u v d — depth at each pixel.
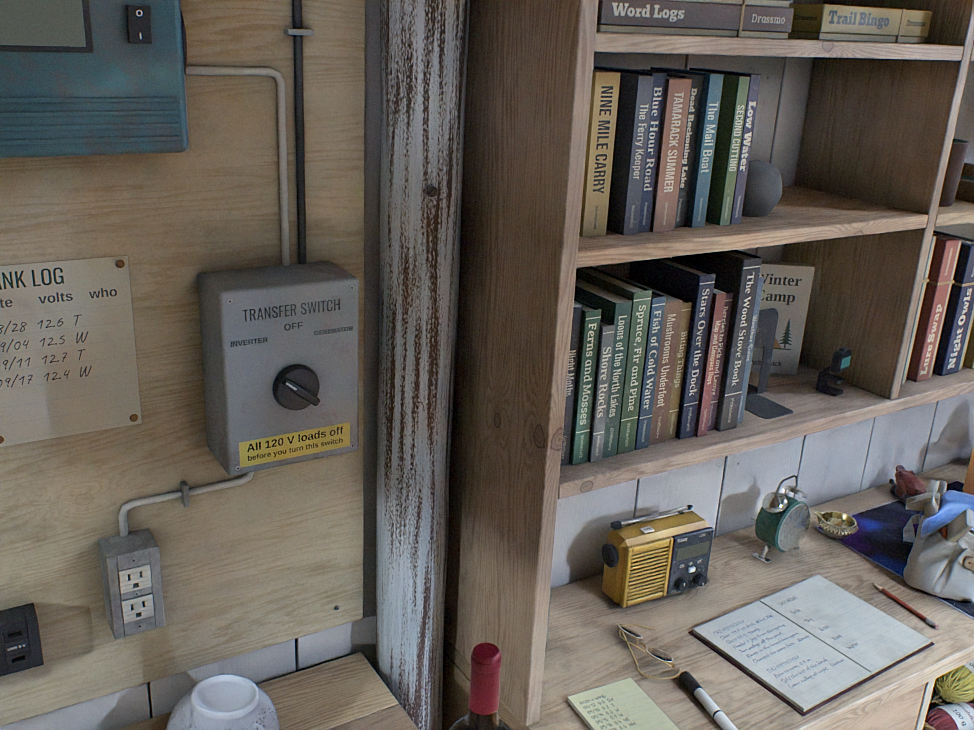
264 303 1.004
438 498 1.230
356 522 1.261
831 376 1.427
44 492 1.034
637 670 1.337
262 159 1.040
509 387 1.134
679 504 1.621
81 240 0.971
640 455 1.197
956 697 1.841
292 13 1.006
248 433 1.043
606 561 1.466
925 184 1.315
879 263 1.395
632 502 1.558
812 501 1.820
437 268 1.114
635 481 1.546
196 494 1.129
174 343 1.056
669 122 1.087
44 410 1.005
